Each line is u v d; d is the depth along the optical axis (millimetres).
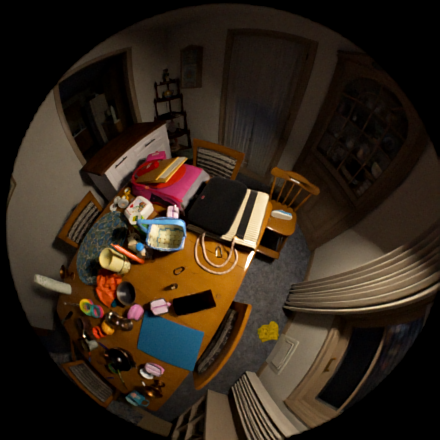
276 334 1024
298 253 1485
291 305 1112
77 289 432
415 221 192
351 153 696
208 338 467
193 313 520
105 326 343
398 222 348
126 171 990
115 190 964
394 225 383
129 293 509
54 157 404
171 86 1158
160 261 620
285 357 692
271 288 1279
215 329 493
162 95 1217
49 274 557
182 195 730
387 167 407
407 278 150
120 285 488
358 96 328
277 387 446
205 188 721
